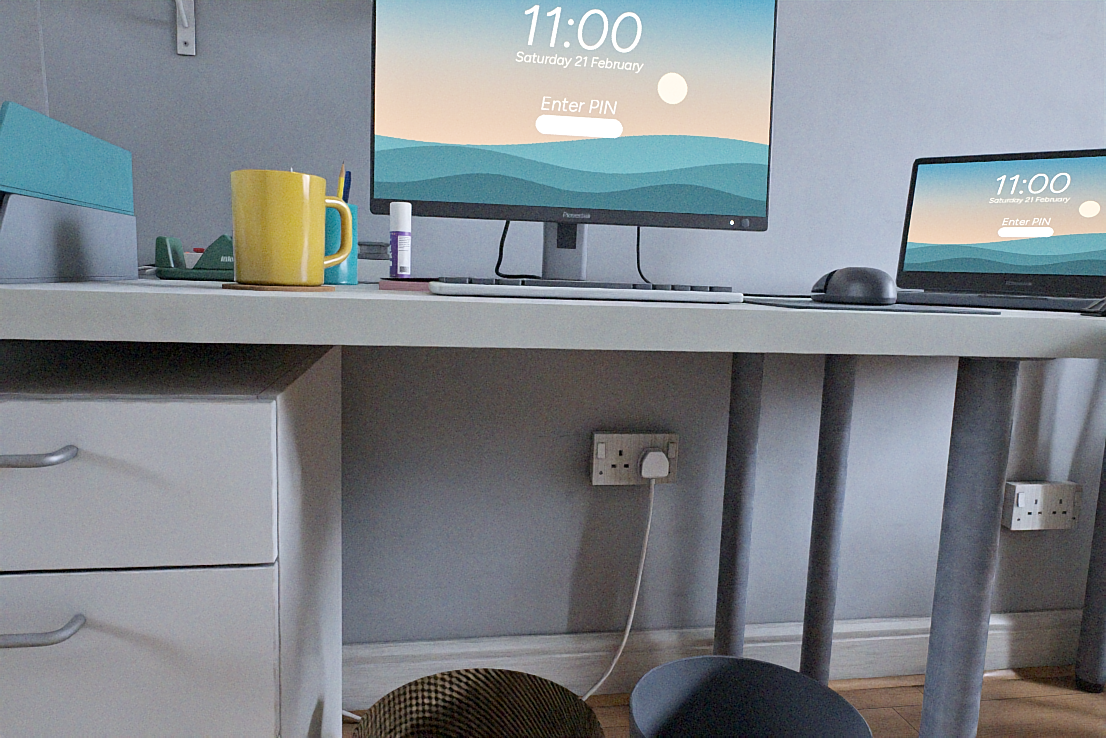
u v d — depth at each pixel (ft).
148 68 3.615
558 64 3.218
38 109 3.007
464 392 4.083
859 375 4.471
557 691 2.812
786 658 4.575
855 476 4.556
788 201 4.252
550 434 4.196
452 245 3.968
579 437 4.227
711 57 3.308
